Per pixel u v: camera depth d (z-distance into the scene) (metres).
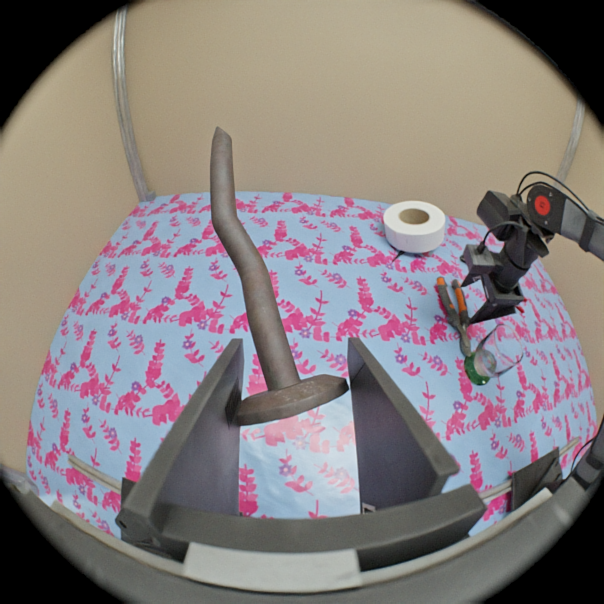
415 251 0.546
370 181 0.671
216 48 0.345
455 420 0.340
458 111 0.438
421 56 0.333
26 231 0.252
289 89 0.462
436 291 0.511
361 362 0.078
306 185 0.697
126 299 0.451
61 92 0.172
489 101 0.375
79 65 0.161
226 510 0.051
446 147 0.540
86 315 0.417
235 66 0.399
